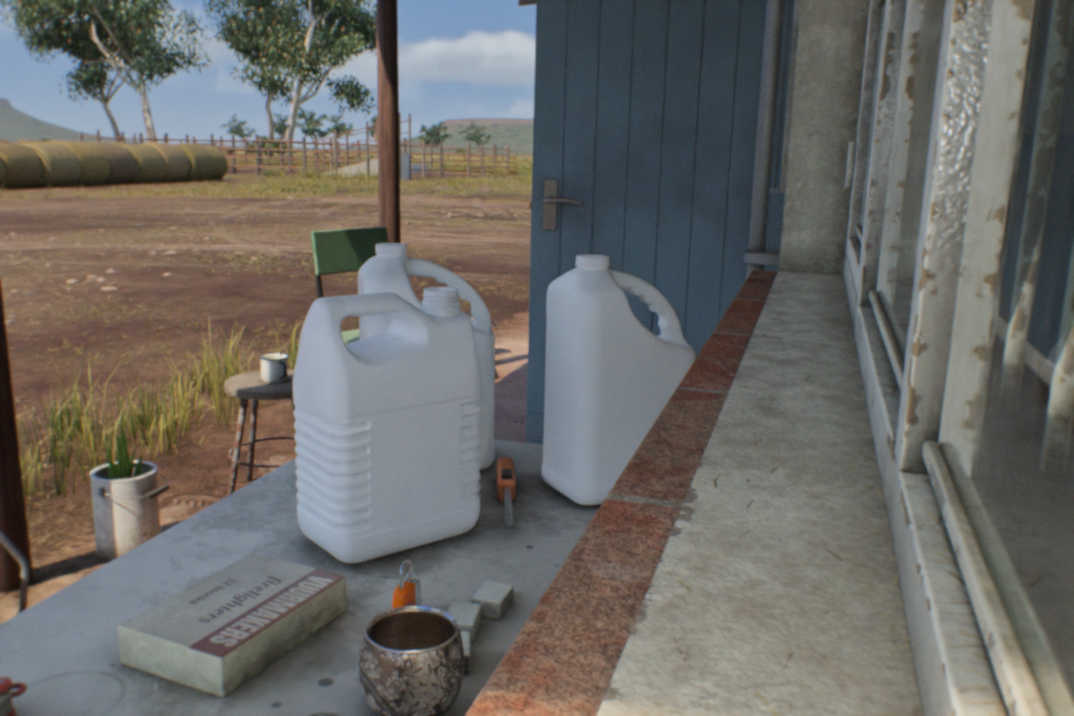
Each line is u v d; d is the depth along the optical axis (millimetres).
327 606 828
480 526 1059
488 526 1059
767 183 1477
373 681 663
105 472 2728
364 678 671
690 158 2639
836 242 1331
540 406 2941
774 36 1426
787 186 1335
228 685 720
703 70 2579
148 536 2682
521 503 1131
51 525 2875
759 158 1470
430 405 962
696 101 2602
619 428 1109
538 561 971
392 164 4400
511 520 1022
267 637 757
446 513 1002
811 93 1301
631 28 2619
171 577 915
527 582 923
